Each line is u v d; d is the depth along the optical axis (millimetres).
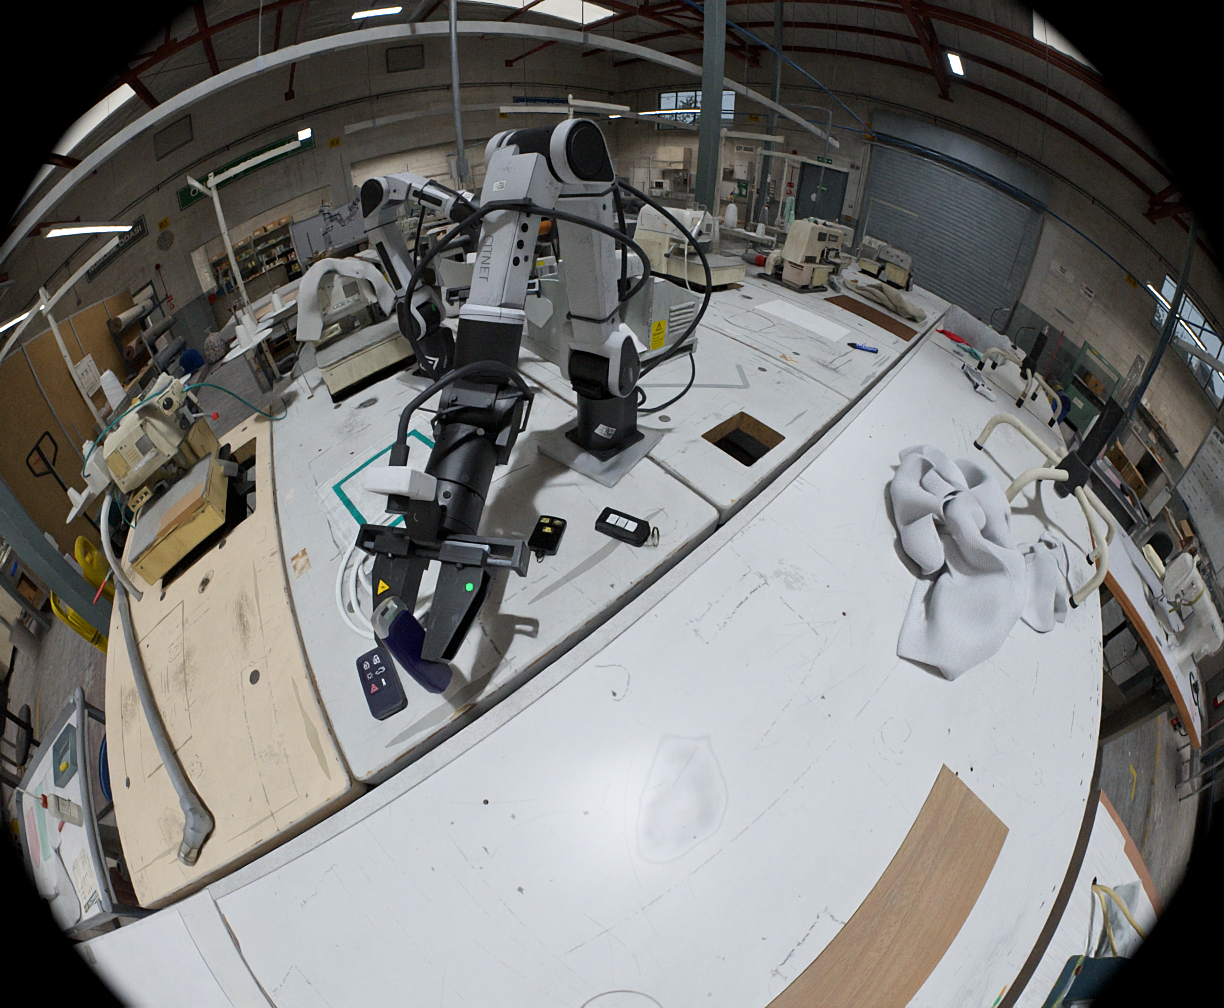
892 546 486
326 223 3626
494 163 214
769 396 703
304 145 2889
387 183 404
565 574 447
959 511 386
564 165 210
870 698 352
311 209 5354
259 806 240
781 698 362
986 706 317
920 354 1039
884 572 458
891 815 264
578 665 385
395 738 320
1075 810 161
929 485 446
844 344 941
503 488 535
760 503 527
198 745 260
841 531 504
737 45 2958
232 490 602
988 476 442
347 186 4093
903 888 204
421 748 329
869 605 427
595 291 369
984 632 315
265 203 3196
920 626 397
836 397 723
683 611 431
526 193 217
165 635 345
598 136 210
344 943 173
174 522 370
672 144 5828
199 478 427
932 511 424
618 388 462
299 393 779
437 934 205
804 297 1236
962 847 211
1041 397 1108
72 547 855
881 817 265
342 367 667
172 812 185
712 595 443
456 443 290
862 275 1918
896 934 169
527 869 260
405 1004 140
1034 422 867
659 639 410
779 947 195
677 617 426
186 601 390
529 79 4261
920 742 309
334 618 400
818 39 1896
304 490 543
